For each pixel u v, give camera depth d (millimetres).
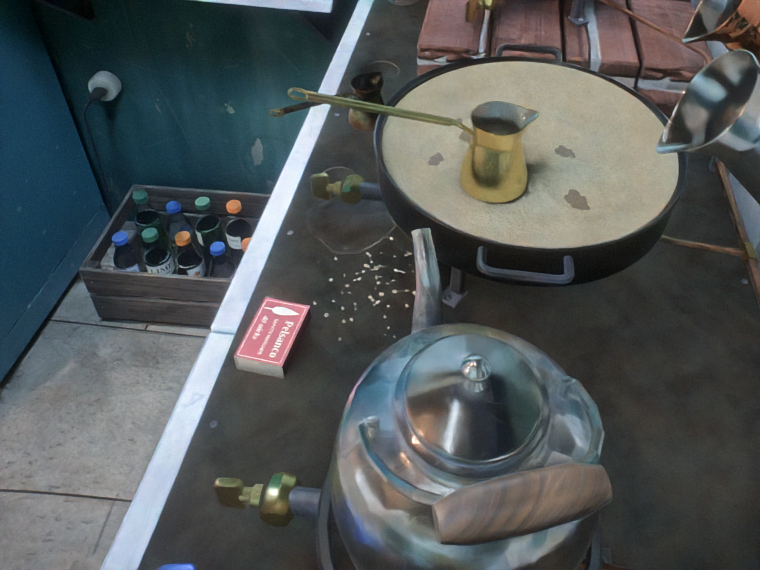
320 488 600
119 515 1403
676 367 709
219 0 1249
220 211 1901
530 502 336
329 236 832
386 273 790
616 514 593
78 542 1365
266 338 691
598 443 385
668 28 1068
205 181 1890
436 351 447
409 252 816
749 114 473
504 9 1099
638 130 795
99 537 1371
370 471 420
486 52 1000
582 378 694
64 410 1571
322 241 825
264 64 1626
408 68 1137
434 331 498
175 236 1663
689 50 1018
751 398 685
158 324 1752
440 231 659
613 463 628
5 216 1542
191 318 1720
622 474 620
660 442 645
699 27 637
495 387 421
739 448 644
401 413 425
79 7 1530
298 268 791
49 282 1725
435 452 403
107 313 1731
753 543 581
